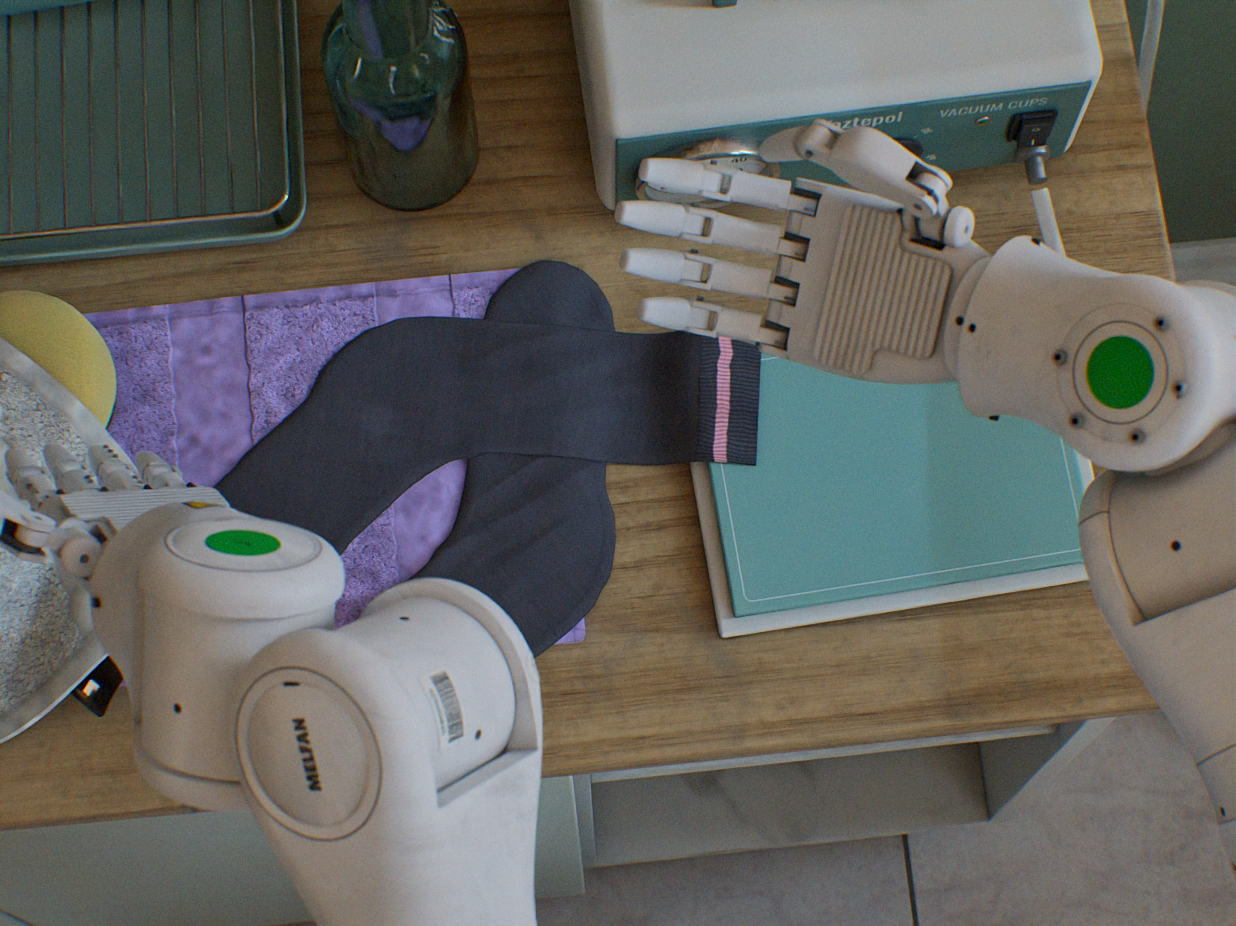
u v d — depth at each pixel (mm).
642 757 1255
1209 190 2013
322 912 932
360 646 903
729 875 2035
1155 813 2048
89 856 1512
